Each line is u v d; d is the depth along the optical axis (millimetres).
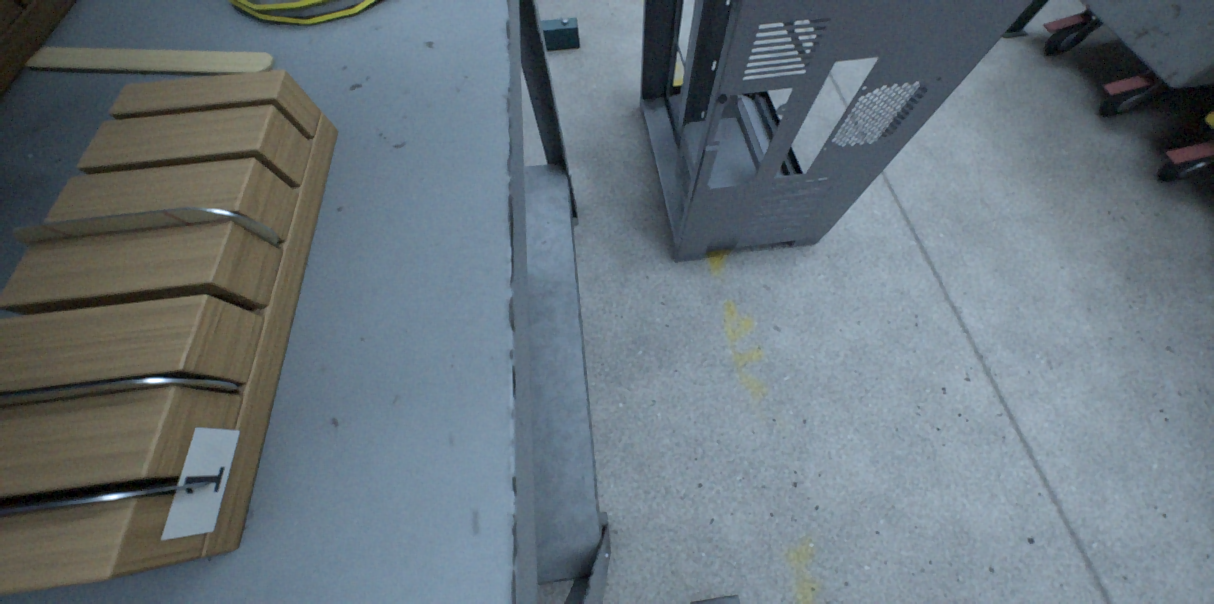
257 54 219
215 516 115
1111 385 587
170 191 138
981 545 505
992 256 682
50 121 202
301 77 214
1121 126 804
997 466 543
